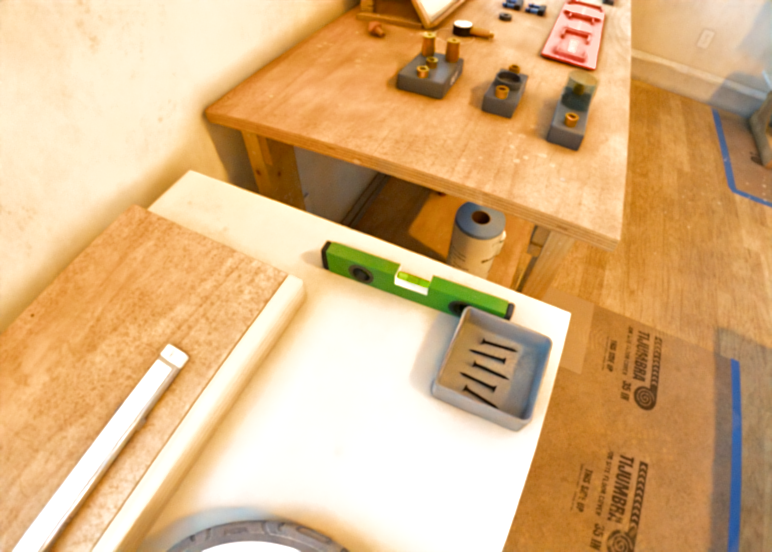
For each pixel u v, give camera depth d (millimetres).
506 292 476
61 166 443
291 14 727
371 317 458
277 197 783
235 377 380
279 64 703
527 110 603
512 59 716
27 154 398
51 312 416
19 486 302
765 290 1403
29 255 442
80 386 364
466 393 399
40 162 416
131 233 489
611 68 715
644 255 1516
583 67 707
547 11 903
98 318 412
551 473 1047
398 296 473
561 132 529
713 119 2194
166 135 584
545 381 408
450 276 491
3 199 389
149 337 399
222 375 376
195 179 606
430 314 459
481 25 821
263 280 443
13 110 365
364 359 427
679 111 2226
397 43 752
